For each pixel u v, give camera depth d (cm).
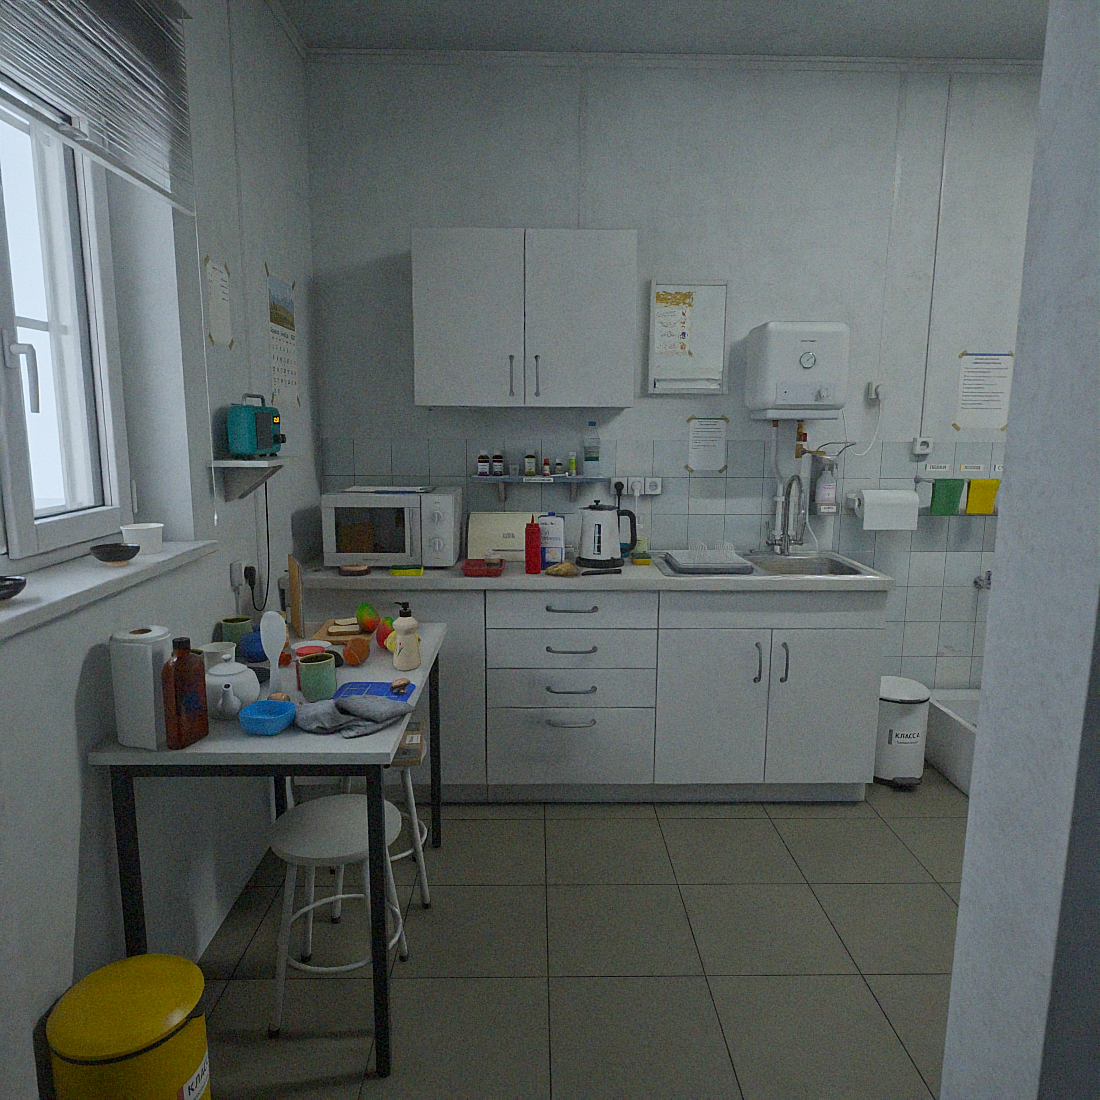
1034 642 70.9
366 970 201.6
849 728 282.0
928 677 339.4
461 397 286.8
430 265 279.1
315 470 312.1
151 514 200.2
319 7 263.9
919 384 319.2
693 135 302.1
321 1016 186.0
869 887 239.0
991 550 330.8
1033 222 71.2
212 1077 168.6
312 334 307.3
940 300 314.0
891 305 313.9
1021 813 72.7
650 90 299.2
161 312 192.2
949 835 269.4
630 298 282.3
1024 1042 72.1
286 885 178.0
